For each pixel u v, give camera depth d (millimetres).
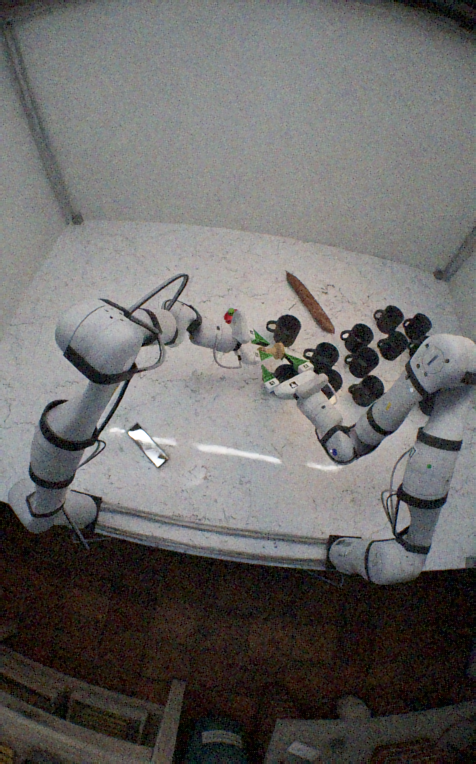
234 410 1014
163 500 896
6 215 959
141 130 954
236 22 567
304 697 1203
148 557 1535
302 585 1483
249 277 1240
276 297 1202
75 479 910
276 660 1311
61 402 508
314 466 944
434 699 1112
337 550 766
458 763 574
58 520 655
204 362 1081
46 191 1147
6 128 780
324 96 747
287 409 1019
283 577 1502
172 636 1360
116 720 962
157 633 1363
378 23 478
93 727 934
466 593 1397
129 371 436
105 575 1482
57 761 512
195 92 804
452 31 398
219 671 1281
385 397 568
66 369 1061
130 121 919
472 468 933
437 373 442
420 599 1415
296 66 673
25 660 1071
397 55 550
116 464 935
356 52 583
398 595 1433
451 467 463
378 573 531
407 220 1104
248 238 1338
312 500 902
